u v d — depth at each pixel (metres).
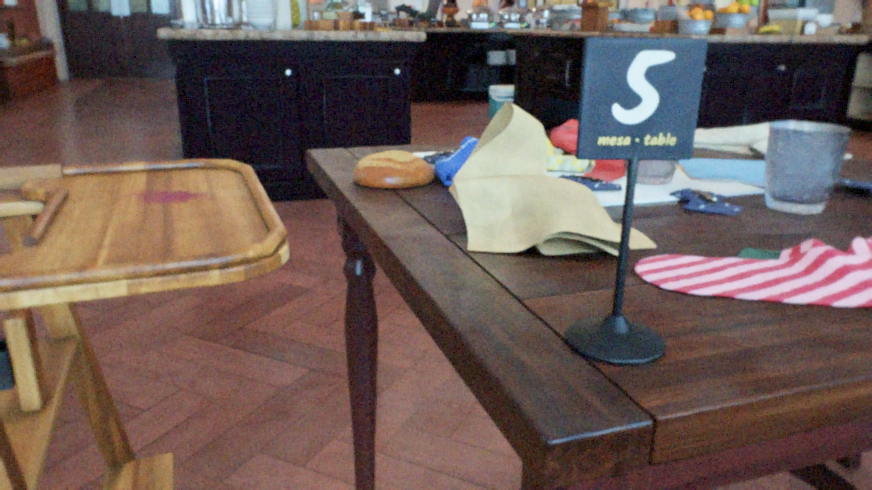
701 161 1.083
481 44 9.215
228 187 0.808
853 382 0.424
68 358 0.827
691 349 0.458
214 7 3.599
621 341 0.446
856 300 0.537
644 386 0.410
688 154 0.424
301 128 3.659
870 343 0.471
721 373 0.427
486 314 0.509
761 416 0.405
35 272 0.496
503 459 1.546
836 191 0.913
